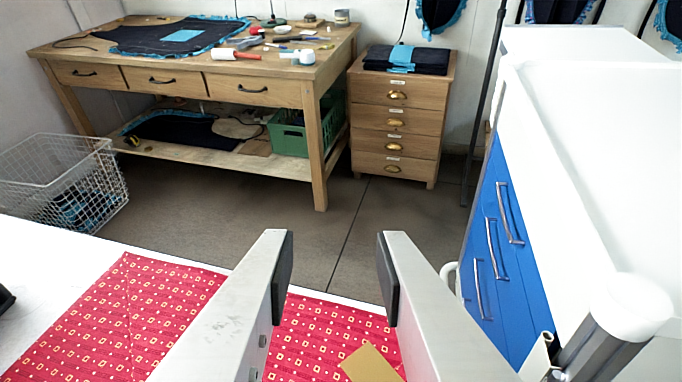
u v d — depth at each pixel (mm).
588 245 420
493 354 62
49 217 1942
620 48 1004
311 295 514
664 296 350
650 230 440
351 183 2164
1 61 1831
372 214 1943
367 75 1743
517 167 747
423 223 1873
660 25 1625
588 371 434
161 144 2197
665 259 405
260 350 77
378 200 2031
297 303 502
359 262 1691
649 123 635
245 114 2401
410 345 77
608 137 606
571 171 538
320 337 462
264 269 91
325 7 2040
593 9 1682
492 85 2029
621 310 344
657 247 419
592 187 508
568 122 651
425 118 1792
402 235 116
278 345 457
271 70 1505
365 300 1529
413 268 93
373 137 1952
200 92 1726
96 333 481
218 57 1600
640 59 934
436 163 1935
